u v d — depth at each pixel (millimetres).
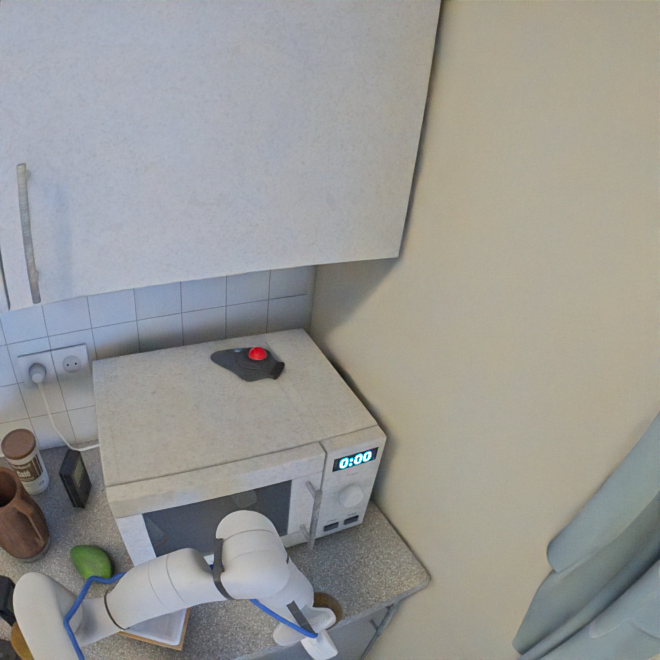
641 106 358
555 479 565
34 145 402
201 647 636
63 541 748
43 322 799
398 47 550
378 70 559
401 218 719
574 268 497
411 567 839
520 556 635
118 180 482
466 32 541
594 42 378
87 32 361
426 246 733
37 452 807
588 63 397
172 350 894
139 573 453
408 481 890
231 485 666
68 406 923
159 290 904
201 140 508
